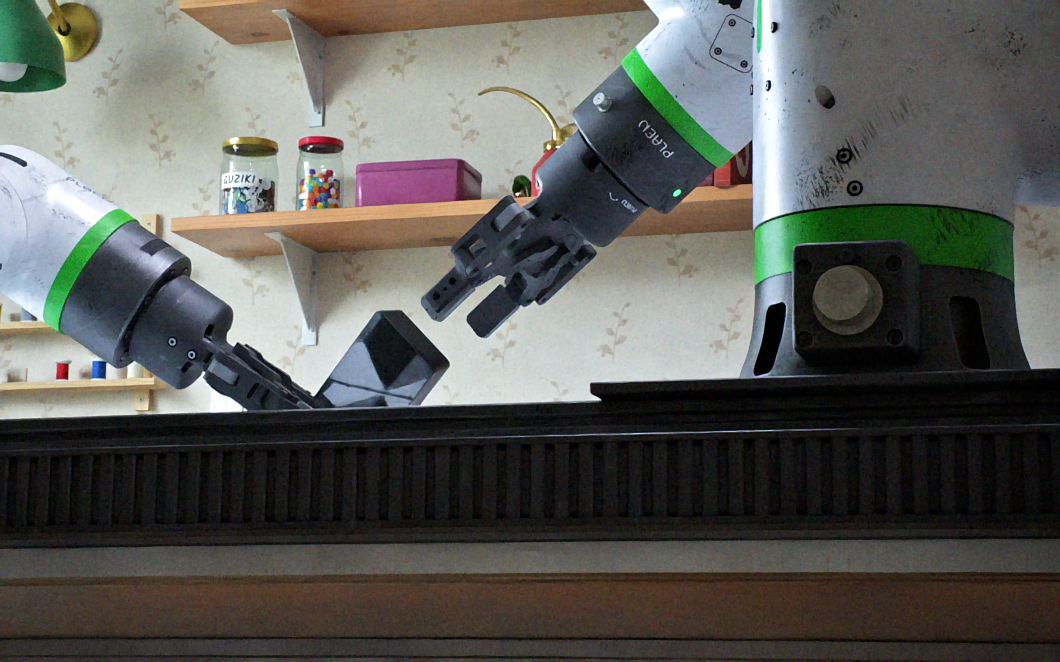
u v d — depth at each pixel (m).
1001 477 1.241
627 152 1.868
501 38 3.842
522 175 3.728
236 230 3.738
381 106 3.888
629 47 3.770
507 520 1.321
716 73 1.848
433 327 3.792
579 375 3.701
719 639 2.541
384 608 2.273
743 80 1.848
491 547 1.364
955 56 1.387
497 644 2.617
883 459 1.265
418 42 3.888
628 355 3.681
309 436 1.414
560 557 1.350
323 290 3.864
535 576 1.355
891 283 1.316
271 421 1.424
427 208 3.624
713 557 1.322
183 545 1.426
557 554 1.351
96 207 2.026
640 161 1.868
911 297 1.324
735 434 1.288
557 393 3.707
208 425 1.437
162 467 1.398
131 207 4.002
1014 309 1.398
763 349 1.399
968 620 2.207
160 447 1.397
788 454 1.278
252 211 3.784
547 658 2.605
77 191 2.033
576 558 1.347
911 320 1.321
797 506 1.275
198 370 2.036
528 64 3.819
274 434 1.422
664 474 1.298
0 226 1.945
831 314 1.301
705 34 1.851
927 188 1.370
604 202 1.890
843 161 1.379
